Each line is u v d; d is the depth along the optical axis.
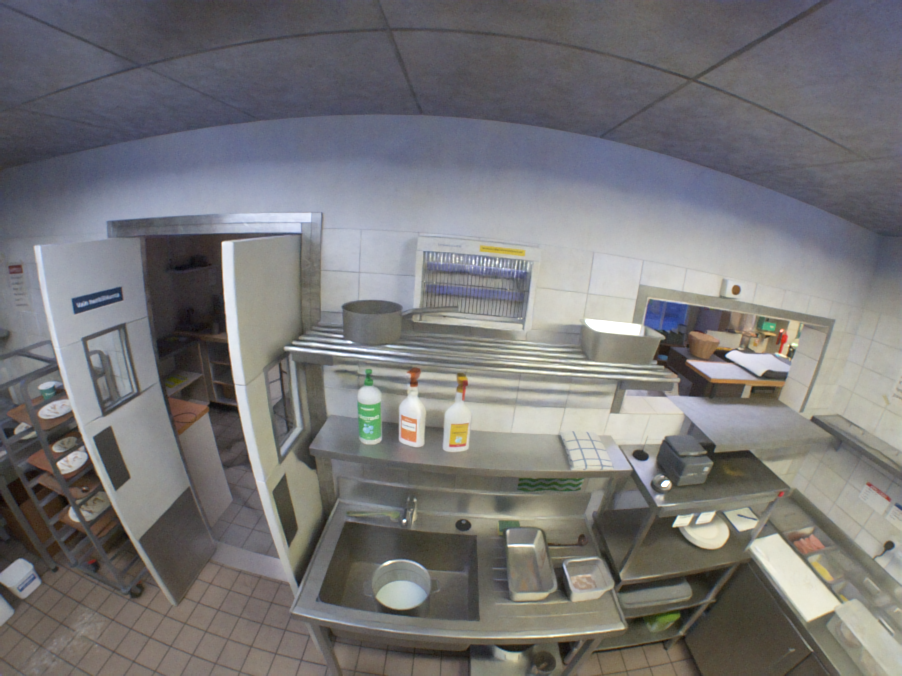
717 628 1.161
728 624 1.107
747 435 1.135
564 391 1.289
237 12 0.380
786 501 1.437
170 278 3.022
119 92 0.563
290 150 1.034
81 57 0.377
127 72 0.482
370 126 1.018
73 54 0.359
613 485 1.371
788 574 0.977
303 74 0.661
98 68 0.432
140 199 1.058
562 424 1.332
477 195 1.089
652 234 1.115
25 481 0.983
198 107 0.779
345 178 1.069
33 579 1.019
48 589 1.055
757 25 0.295
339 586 1.192
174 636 1.154
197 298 3.531
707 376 1.478
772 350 6.384
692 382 1.660
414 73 0.684
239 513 2.138
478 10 0.421
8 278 1.137
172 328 3.128
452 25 0.471
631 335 0.962
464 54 0.579
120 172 1.017
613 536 1.308
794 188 0.926
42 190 1.009
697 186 1.056
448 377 1.273
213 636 1.235
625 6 0.350
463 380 1.096
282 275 1.025
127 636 1.048
